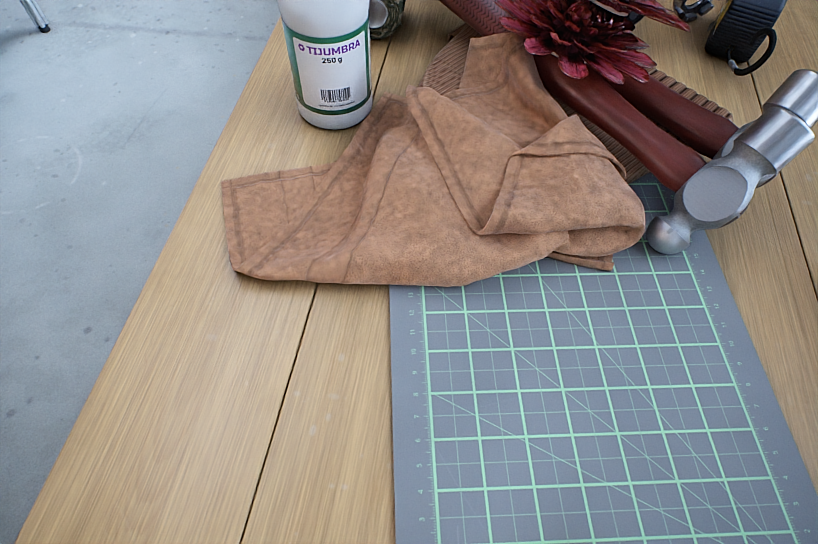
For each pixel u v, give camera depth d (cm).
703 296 32.6
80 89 155.0
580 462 27.0
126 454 26.8
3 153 140.5
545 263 33.5
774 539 25.3
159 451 26.9
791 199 37.5
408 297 31.9
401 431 27.5
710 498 26.3
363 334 30.8
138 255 124.6
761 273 34.0
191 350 29.9
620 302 32.2
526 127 36.1
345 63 34.8
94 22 172.5
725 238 35.4
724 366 30.1
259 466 26.7
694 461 27.2
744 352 30.6
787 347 31.2
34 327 113.9
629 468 26.9
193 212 35.2
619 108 34.3
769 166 30.1
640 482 26.6
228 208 35.2
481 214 32.4
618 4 30.9
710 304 32.3
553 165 32.6
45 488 25.8
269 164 37.7
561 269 33.3
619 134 34.5
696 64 45.5
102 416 27.8
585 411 28.4
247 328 30.7
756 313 32.4
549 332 30.9
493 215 30.5
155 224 129.6
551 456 27.1
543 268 33.3
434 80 39.9
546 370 29.6
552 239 31.2
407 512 25.5
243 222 34.5
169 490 25.9
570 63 33.5
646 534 25.3
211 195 36.0
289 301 31.8
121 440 27.1
